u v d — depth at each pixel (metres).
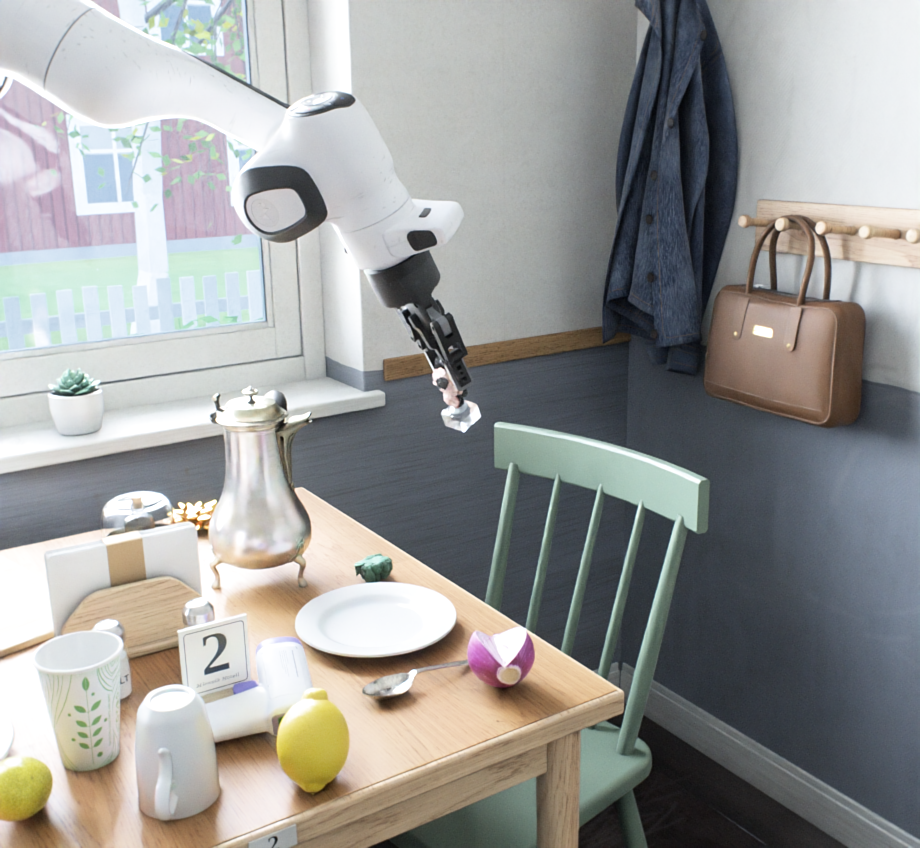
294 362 2.039
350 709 1.086
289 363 2.034
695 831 2.041
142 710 0.915
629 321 2.136
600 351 2.258
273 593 1.358
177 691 0.942
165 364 1.904
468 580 2.194
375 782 0.965
